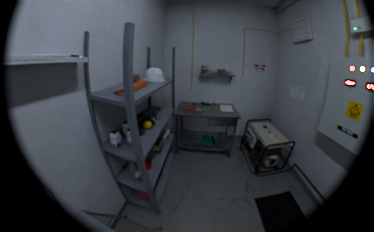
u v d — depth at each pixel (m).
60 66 0.346
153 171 0.774
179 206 0.721
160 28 1.685
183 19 1.842
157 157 0.958
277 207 0.539
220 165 1.328
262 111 1.846
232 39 1.785
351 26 0.391
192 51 1.869
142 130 0.808
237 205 0.692
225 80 1.872
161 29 1.732
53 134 0.273
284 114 1.431
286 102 1.429
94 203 0.339
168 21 1.875
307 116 0.959
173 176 1.131
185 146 1.558
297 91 1.210
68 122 0.369
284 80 1.535
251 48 1.761
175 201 0.778
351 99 0.385
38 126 0.212
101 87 0.638
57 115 0.314
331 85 0.596
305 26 0.975
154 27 1.460
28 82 0.194
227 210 0.653
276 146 1.041
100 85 0.629
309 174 0.641
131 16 0.912
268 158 1.053
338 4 0.491
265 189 0.807
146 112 1.195
